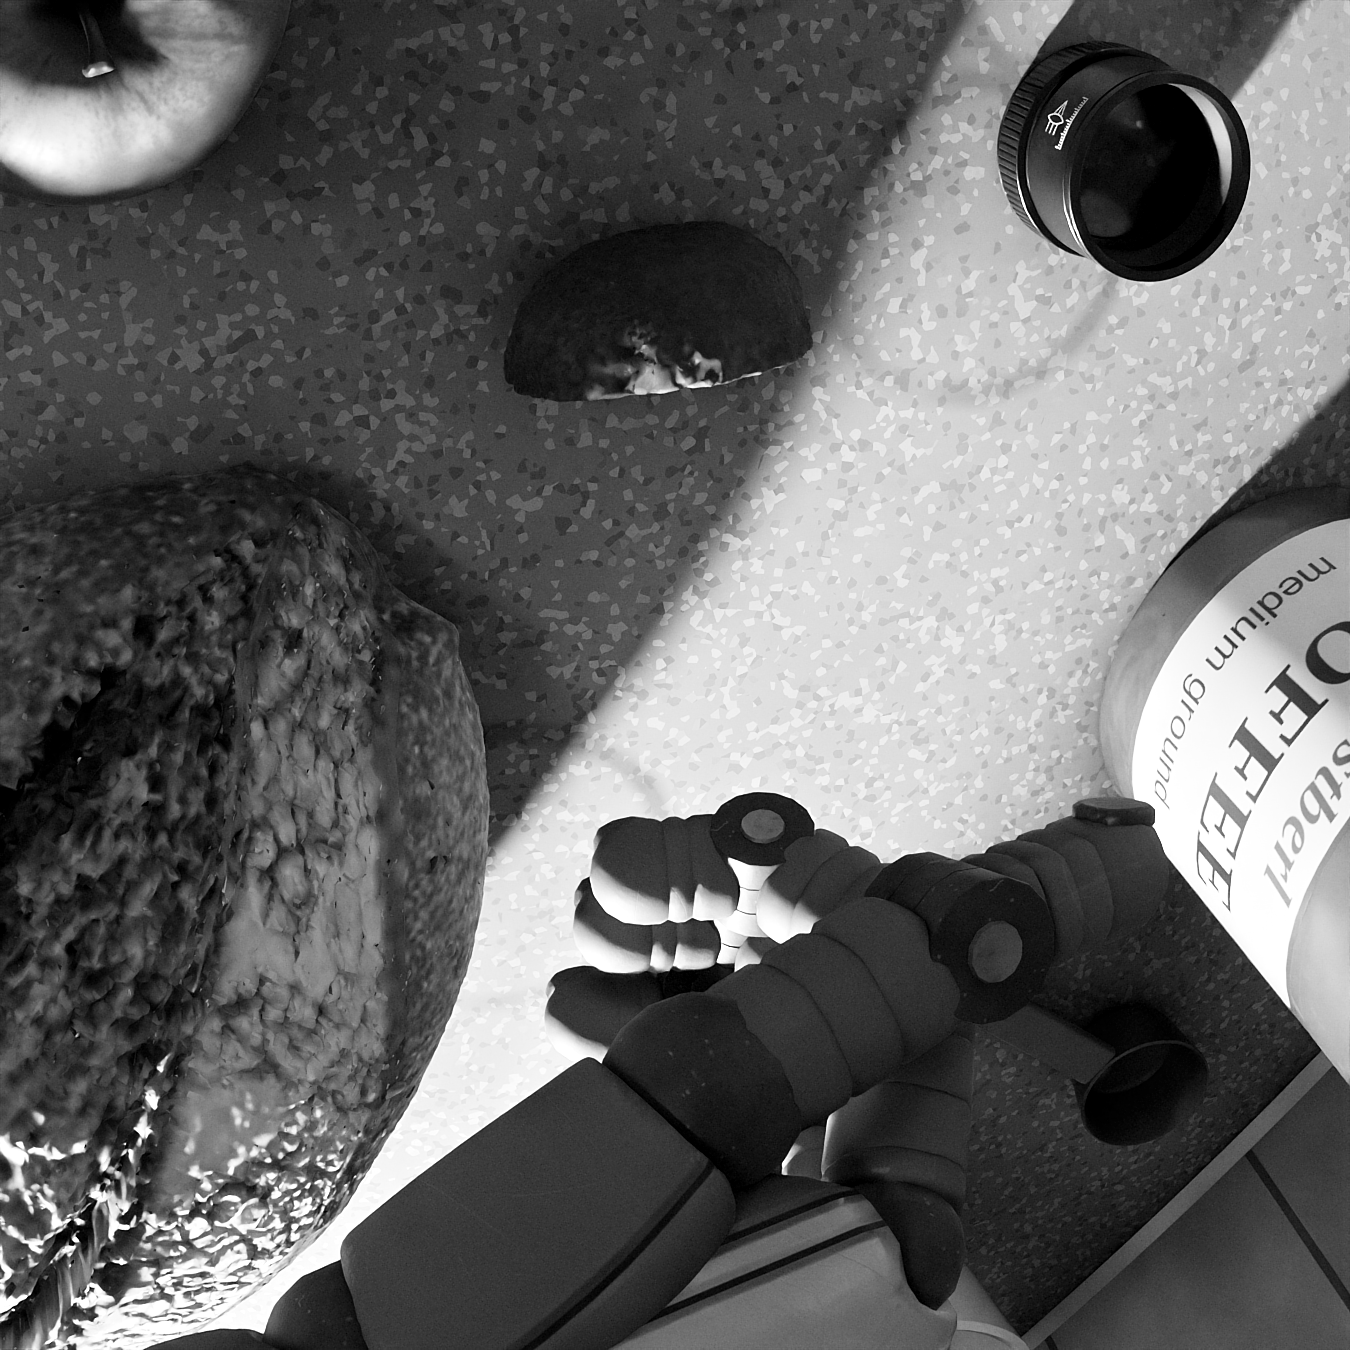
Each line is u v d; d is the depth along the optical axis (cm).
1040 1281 49.1
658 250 27.5
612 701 34.9
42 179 22.3
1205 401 34.2
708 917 17.6
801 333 27.6
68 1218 26.7
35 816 26.1
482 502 32.1
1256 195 32.0
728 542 33.6
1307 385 34.5
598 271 27.4
